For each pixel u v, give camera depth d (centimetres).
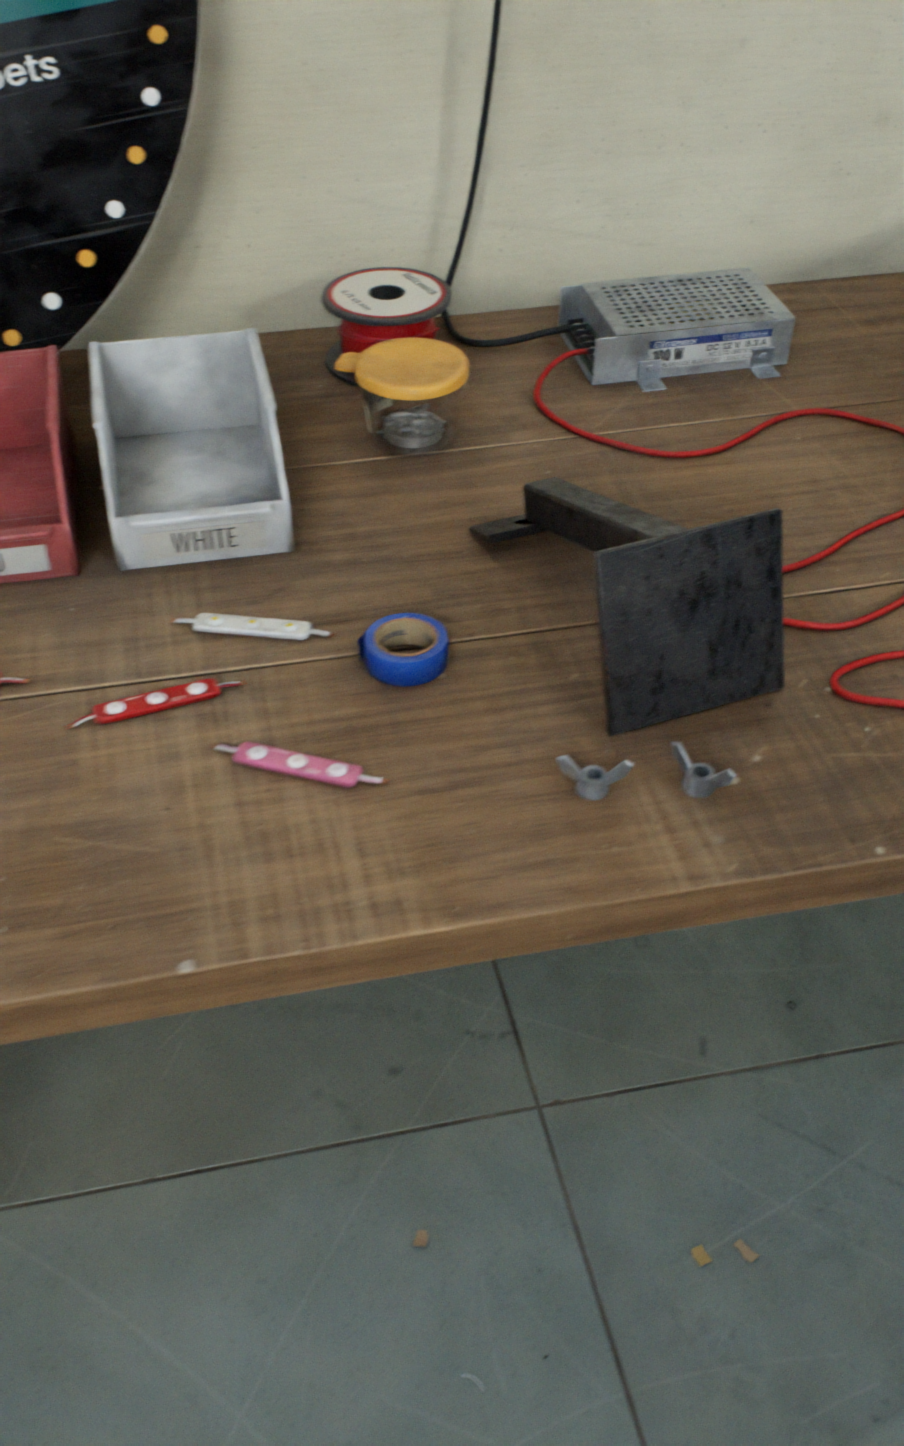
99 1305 103.3
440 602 84.6
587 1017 122.9
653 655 73.9
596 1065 119.0
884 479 95.1
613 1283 104.4
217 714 76.5
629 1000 124.3
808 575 86.5
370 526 91.1
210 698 77.5
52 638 81.8
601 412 102.6
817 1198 109.7
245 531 87.1
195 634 82.1
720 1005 123.9
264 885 66.8
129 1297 103.7
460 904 65.8
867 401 103.6
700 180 115.6
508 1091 117.1
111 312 112.5
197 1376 99.3
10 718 76.3
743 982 125.8
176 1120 115.2
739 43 108.7
